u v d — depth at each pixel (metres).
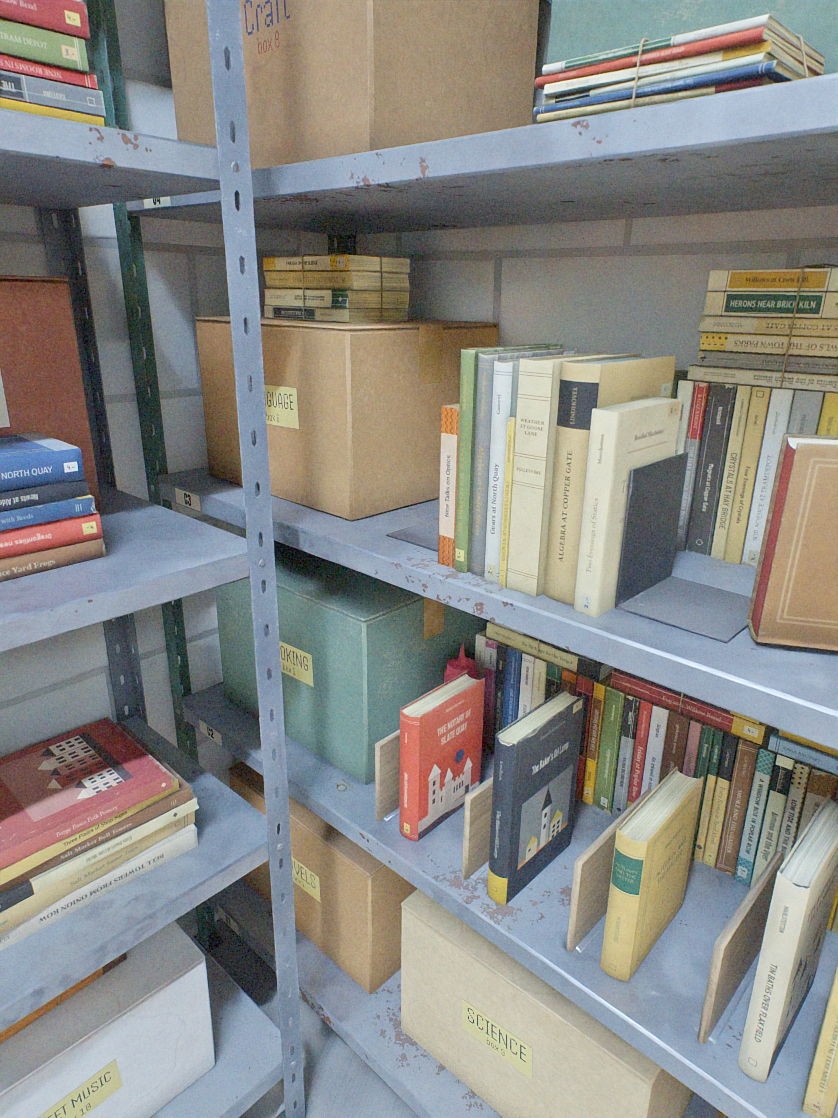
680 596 0.749
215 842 1.004
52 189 0.809
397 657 1.100
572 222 1.079
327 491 1.000
